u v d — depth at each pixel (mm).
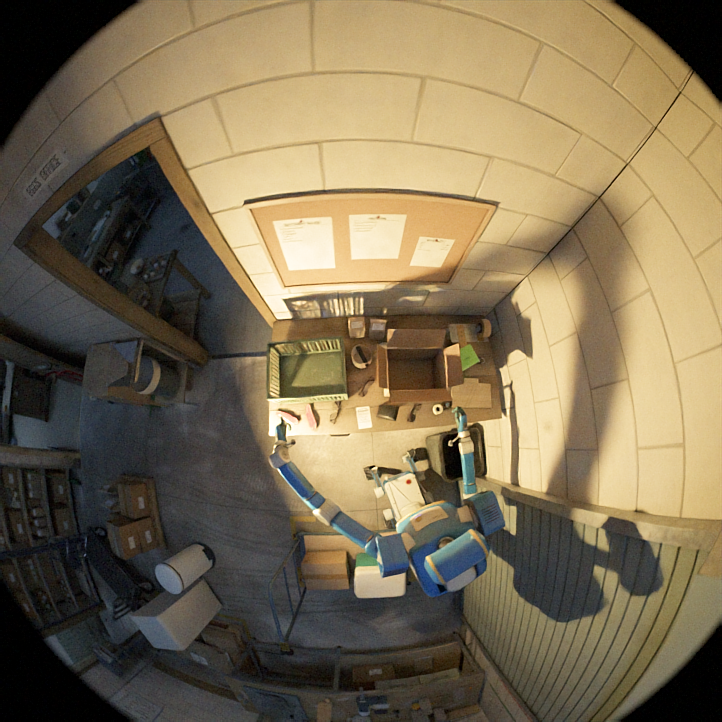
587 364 783
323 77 307
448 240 896
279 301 1284
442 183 640
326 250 923
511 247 929
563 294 889
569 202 629
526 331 1196
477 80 301
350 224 798
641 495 449
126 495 1426
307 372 1395
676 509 288
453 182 633
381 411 1289
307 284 1143
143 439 1923
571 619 482
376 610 1663
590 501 687
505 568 1119
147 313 1329
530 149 467
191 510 1796
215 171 494
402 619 1636
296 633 1502
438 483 2062
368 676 1118
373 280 1161
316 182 617
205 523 1778
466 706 697
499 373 1500
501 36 166
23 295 440
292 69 272
